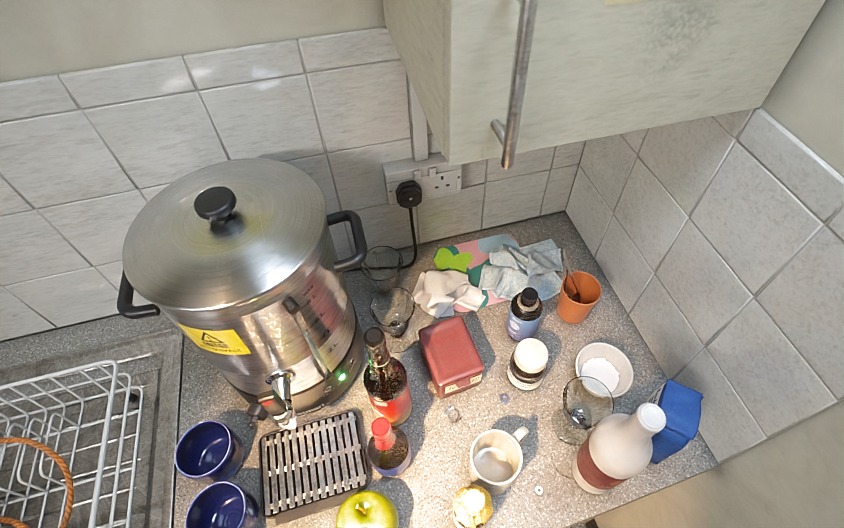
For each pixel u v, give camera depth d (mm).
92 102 598
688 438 653
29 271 770
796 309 554
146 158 683
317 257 572
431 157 846
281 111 696
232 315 517
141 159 682
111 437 771
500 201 1024
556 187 1048
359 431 768
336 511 709
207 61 606
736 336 661
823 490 577
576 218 1075
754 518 712
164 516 693
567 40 386
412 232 928
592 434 643
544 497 728
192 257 515
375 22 644
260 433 780
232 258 517
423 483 737
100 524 688
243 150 726
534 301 805
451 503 720
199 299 494
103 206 721
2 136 593
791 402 590
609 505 722
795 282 547
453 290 926
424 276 955
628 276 911
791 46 475
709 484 807
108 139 642
